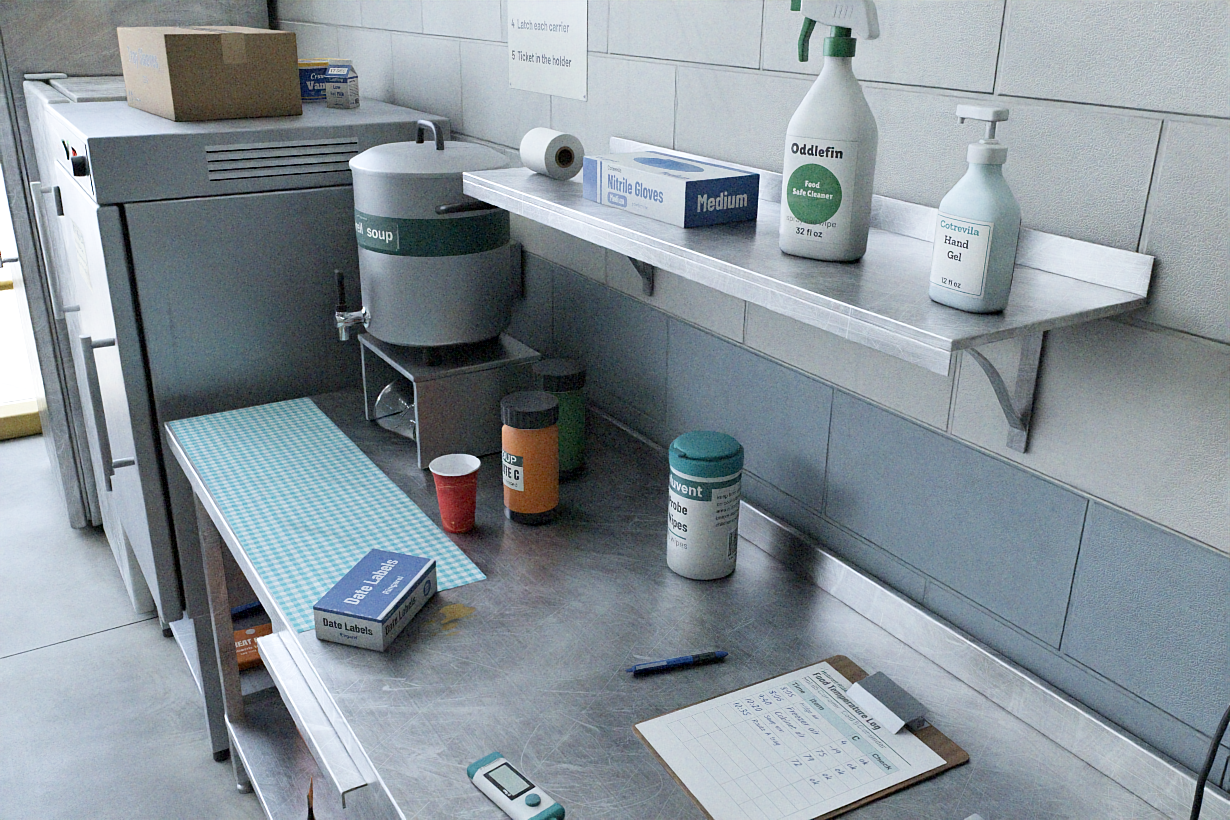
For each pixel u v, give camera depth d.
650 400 1.880
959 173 1.221
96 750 2.539
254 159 2.107
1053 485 1.191
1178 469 1.061
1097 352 1.113
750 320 1.597
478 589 1.530
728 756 1.196
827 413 1.489
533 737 1.230
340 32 2.875
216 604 2.226
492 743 1.219
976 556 1.306
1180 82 0.989
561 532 1.693
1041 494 1.207
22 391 6.584
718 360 1.685
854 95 1.114
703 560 1.546
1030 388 1.184
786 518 1.612
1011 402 1.172
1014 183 1.161
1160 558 1.095
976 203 0.956
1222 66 0.954
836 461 1.492
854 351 1.421
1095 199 1.083
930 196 1.263
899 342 0.962
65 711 2.673
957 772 1.184
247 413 2.141
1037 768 1.192
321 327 2.290
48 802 2.376
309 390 2.321
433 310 1.832
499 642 1.407
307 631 1.425
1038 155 1.130
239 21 3.253
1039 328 0.970
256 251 2.166
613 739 1.228
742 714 1.266
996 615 1.296
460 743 1.218
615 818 1.111
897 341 0.964
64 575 3.284
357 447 1.990
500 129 2.178
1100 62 1.051
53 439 3.361
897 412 1.374
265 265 2.184
